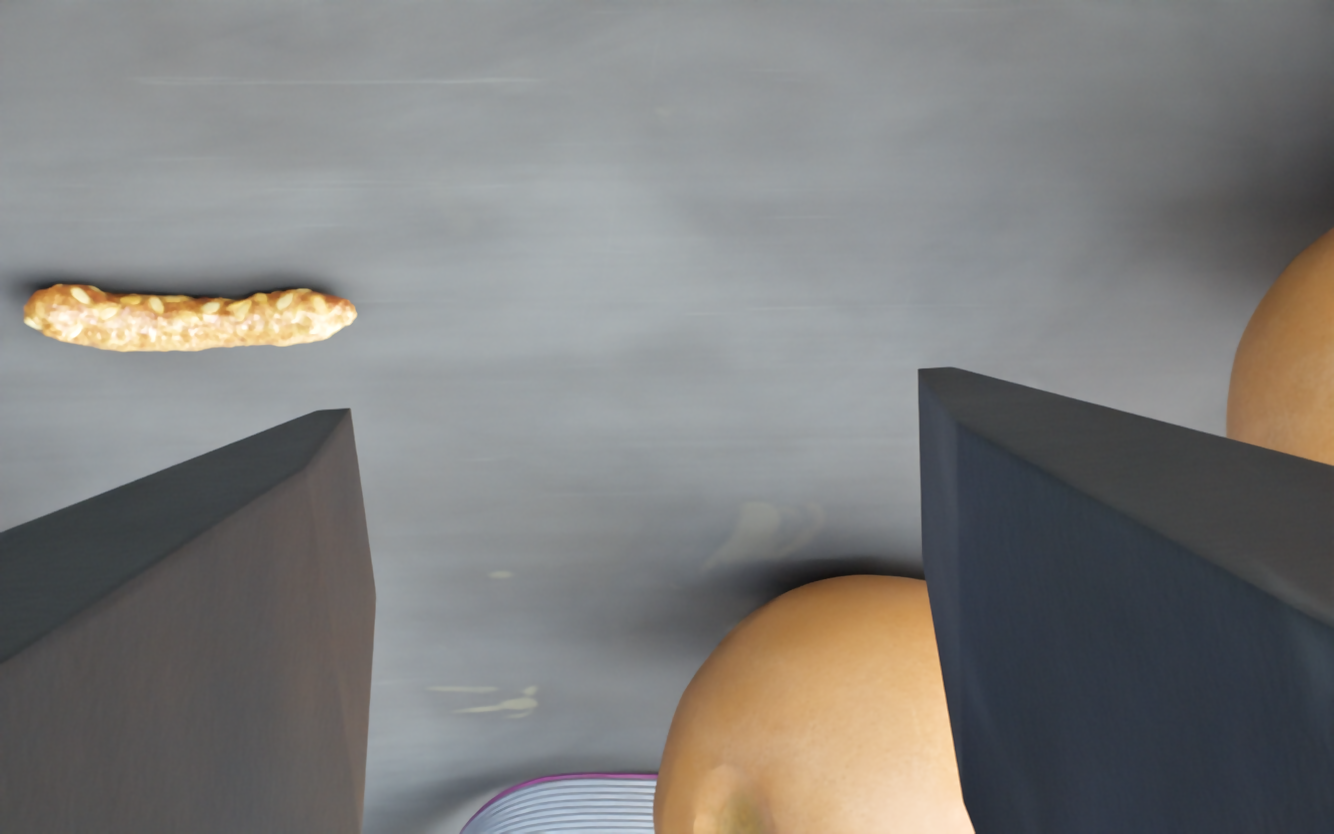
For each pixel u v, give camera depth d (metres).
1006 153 0.314
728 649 0.397
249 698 0.100
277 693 0.103
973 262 0.334
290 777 0.105
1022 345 0.354
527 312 0.337
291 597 0.105
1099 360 0.359
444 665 0.431
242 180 0.306
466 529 0.388
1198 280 0.343
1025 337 0.352
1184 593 0.082
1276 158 0.319
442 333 0.339
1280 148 0.317
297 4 0.279
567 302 0.335
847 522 0.396
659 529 0.393
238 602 0.098
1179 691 0.084
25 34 0.279
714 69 0.294
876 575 0.401
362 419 0.357
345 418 0.121
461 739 0.458
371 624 0.125
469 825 0.484
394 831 0.495
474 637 0.422
